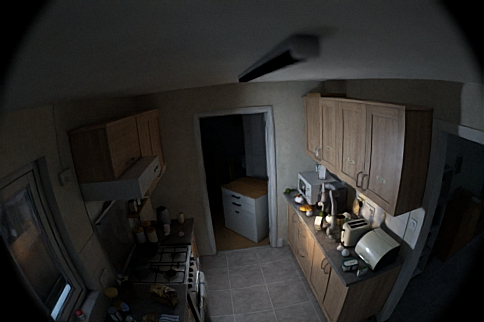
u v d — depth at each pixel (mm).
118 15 225
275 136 2995
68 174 1152
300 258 2739
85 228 1305
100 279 1285
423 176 1294
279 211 3282
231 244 3595
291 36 467
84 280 1181
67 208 1128
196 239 3249
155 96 2681
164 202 3046
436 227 1916
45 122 952
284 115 2938
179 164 2939
